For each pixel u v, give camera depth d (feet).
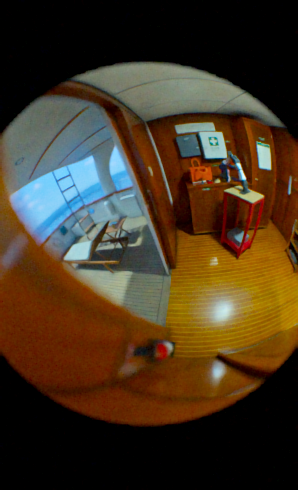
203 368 1.101
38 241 0.425
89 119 1.673
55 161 3.330
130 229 9.144
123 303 4.606
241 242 3.504
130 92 0.821
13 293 0.231
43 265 0.444
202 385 0.448
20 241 0.319
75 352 0.439
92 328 0.679
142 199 2.658
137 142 2.032
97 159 6.566
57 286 0.509
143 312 4.038
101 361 0.601
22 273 0.317
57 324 0.428
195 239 5.975
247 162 2.677
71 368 0.317
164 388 0.526
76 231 11.823
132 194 9.193
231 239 4.325
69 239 11.631
